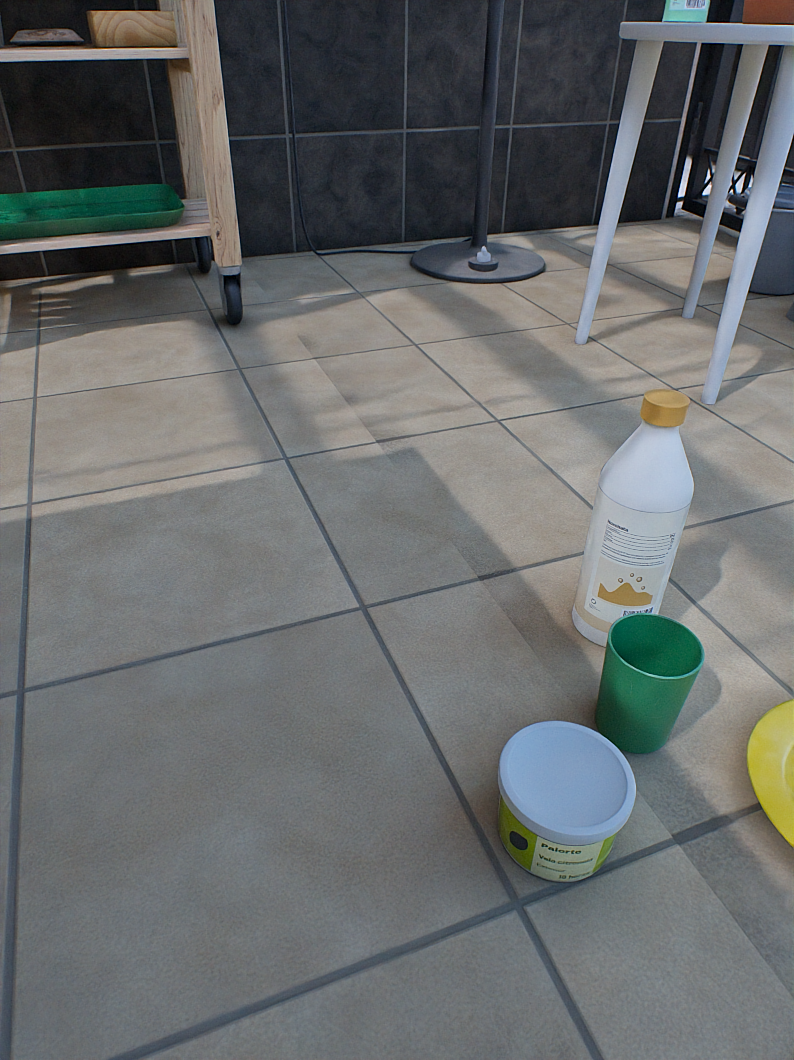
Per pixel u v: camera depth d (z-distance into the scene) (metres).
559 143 1.955
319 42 1.626
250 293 1.593
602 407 1.139
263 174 1.736
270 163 1.728
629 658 0.626
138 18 1.156
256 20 1.561
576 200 2.065
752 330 1.424
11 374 1.232
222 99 1.185
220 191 1.260
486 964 0.469
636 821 0.554
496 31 1.497
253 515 0.889
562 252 1.883
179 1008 0.447
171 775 0.585
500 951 0.476
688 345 1.356
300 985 0.459
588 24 1.811
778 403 1.155
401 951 0.476
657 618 0.600
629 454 0.611
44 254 1.663
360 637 0.716
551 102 1.886
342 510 0.899
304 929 0.487
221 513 0.892
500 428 1.079
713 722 0.632
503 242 1.962
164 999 0.451
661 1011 0.447
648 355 1.315
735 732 0.623
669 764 0.596
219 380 1.214
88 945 0.477
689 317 1.479
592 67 1.873
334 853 0.532
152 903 0.500
